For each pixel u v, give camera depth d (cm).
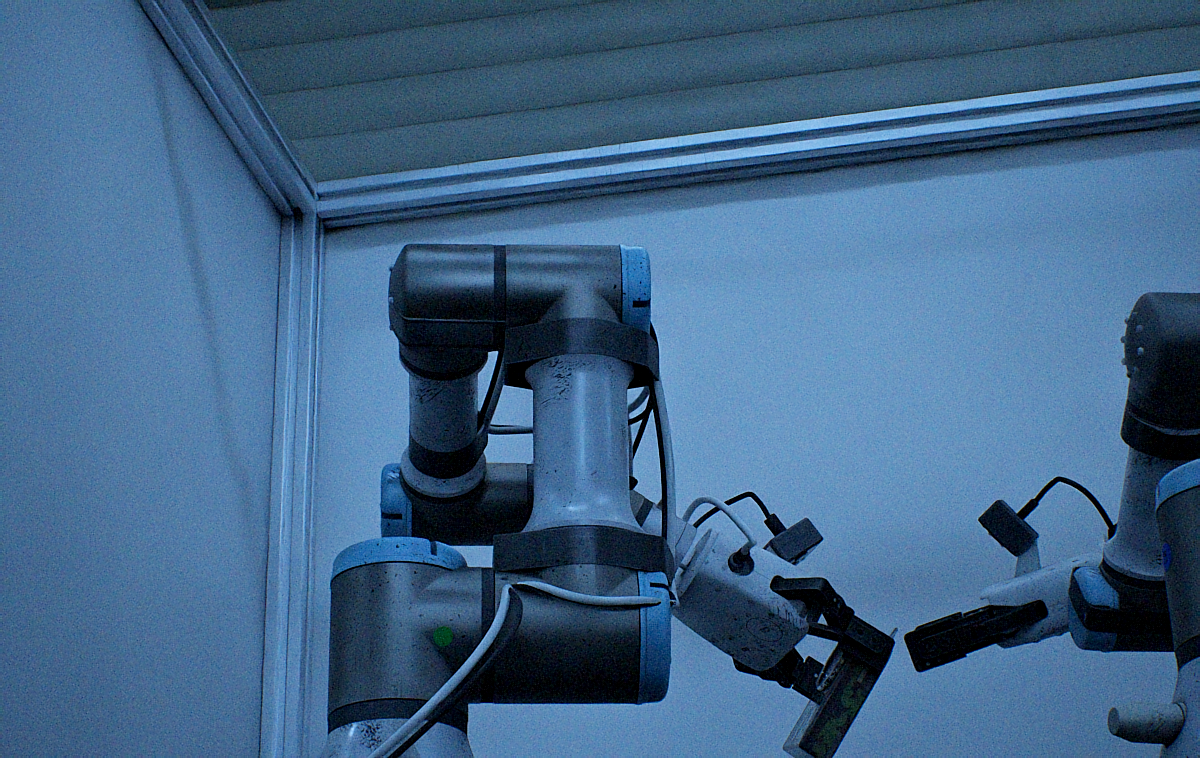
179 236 240.6
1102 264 254.6
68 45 217.7
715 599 191.5
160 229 235.6
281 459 260.8
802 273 261.6
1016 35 281.9
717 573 190.1
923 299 257.2
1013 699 236.9
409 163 291.7
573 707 246.2
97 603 210.3
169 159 240.2
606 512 160.8
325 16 303.3
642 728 243.7
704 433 256.0
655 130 286.4
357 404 266.3
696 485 253.7
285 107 298.7
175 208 240.4
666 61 290.1
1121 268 253.9
